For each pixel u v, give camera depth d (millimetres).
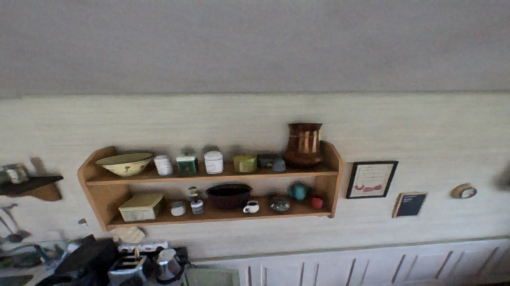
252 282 1385
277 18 209
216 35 249
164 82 575
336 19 213
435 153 1077
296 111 911
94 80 527
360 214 1224
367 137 1000
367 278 1487
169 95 835
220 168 807
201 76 499
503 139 1076
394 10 196
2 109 923
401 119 974
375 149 1034
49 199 1075
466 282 1614
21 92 730
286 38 263
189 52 313
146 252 1191
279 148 984
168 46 285
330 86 715
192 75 485
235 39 263
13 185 944
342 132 976
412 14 205
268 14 200
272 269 1348
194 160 782
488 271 1583
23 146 1004
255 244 1257
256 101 877
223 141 943
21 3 174
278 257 1275
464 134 1042
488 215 1329
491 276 1618
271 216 881
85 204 1026
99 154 812
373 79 586
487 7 194
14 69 399
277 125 932
